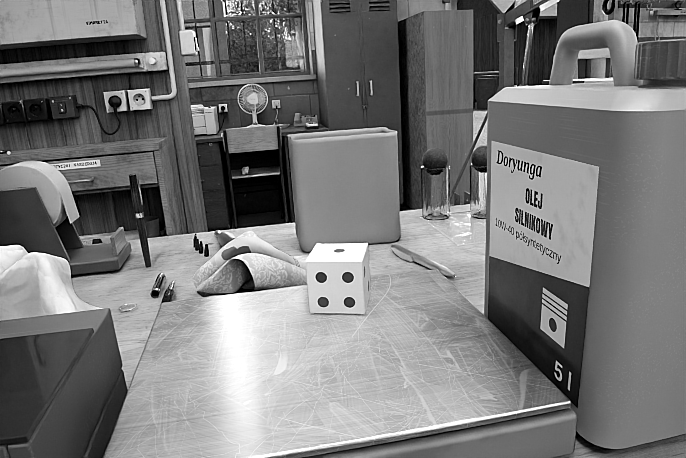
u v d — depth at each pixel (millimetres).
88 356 347
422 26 3522
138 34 1494
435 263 666
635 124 267
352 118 3952
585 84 405
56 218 721
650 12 4677
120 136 1688
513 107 382
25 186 701
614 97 282
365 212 772
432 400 331
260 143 3705
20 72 1513
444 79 3606
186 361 398
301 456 294
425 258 686
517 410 316
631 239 284
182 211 1792
